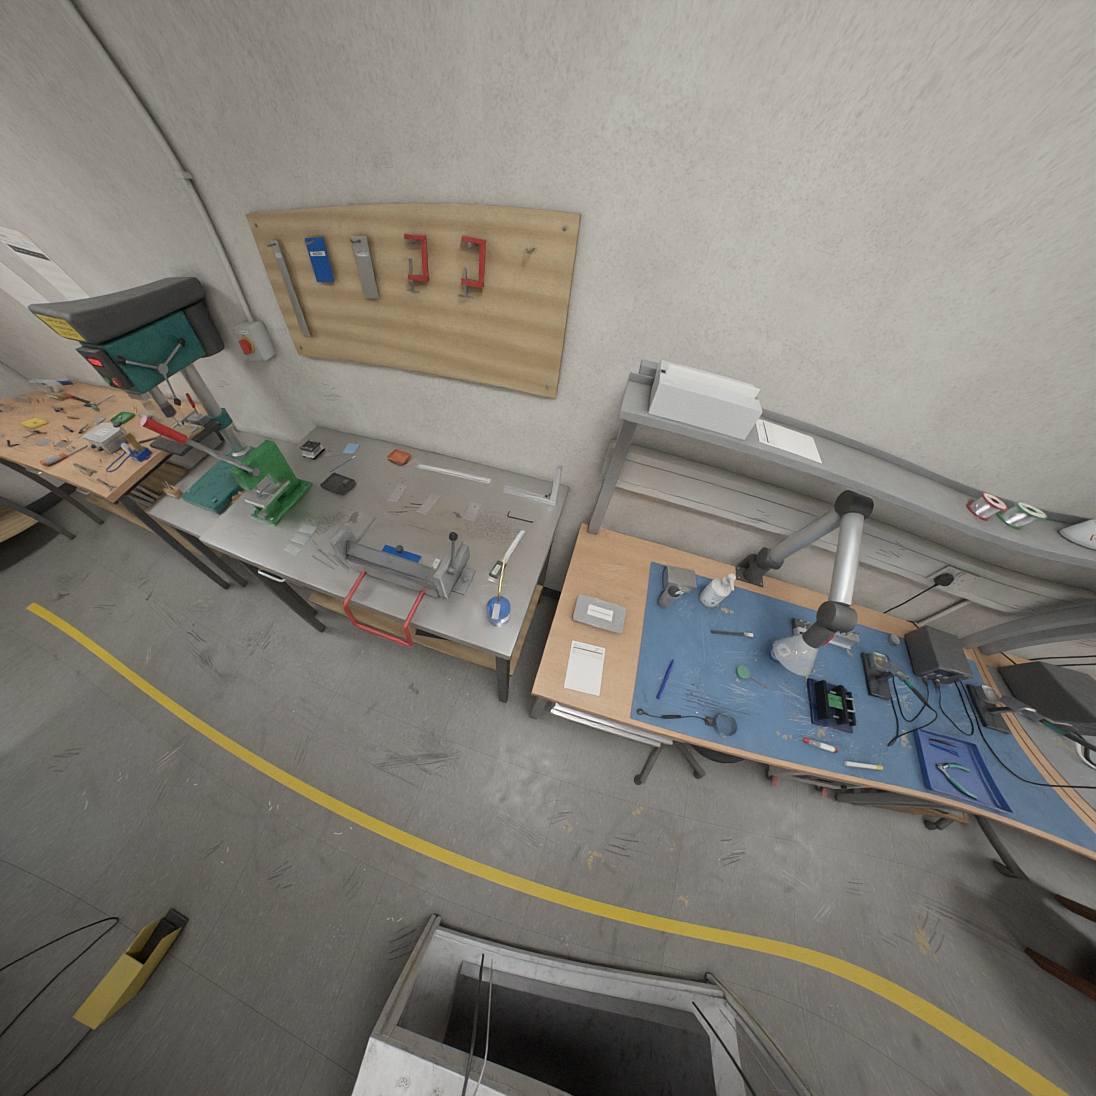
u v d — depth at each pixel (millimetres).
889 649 1037
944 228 437
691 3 369
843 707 871
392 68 475
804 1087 670
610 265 673
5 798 1162
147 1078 841
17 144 774
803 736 868
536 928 1119
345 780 1384
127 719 1386
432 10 424
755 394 620
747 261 580
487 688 1673
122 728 1358
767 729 879
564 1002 833
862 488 622
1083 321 473
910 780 784
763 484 965
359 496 1170
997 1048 978
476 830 1318
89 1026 840
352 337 985
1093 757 841
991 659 1025
